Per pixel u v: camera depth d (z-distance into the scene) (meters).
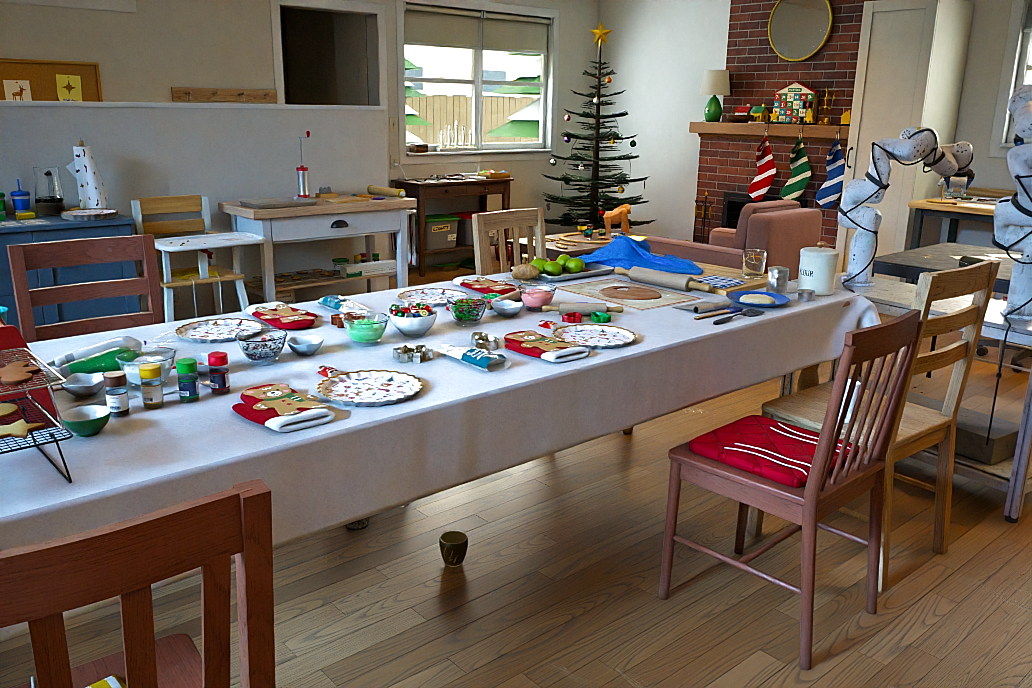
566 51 8.054
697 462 2.276
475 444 1.873
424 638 2.261
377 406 1.759
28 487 1.366
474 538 2.788
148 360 1.853
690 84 7.575
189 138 4.276
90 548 0.895
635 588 2.513
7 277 3.479
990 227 5.919
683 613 2.392
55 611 0.889
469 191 7.166
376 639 2.253
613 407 2.163
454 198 7.553
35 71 5.227
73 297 2.602
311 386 1.876
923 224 5.950
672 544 2.407
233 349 2.147
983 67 5.784
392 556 2.668
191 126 4.270
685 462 2.301
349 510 1.685
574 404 2.062
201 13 5.810
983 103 5.821
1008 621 2.379
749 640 2.275
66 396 1.787
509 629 2.306
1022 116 2.841
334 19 7.155
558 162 8.288
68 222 3.592
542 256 3.894
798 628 2.331
